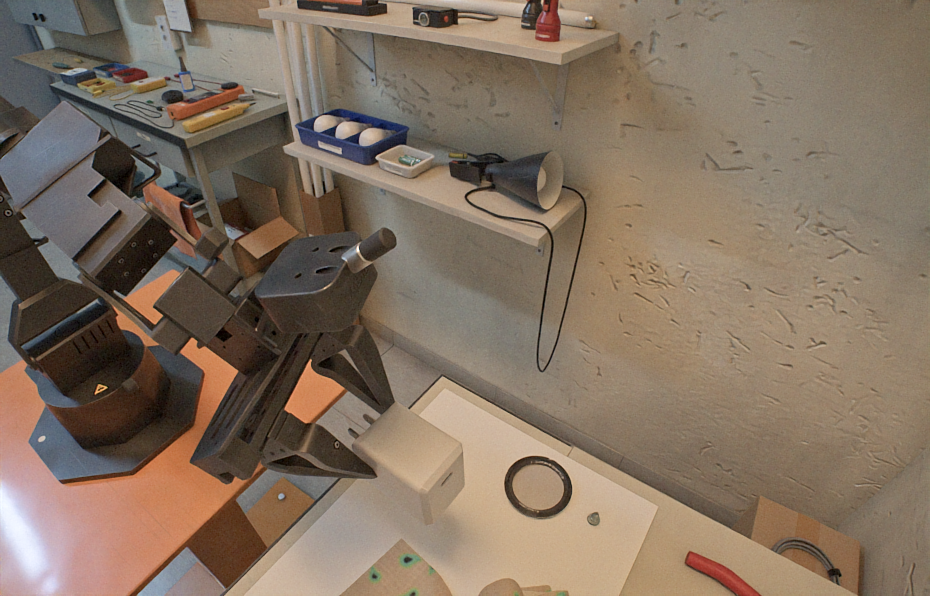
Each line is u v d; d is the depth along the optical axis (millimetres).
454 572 398
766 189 811
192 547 696
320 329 228
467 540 420
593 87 902
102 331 503
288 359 319
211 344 276
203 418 568
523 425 519
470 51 1012
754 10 683
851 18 617
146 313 710
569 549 414
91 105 1464
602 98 903
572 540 420
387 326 1800
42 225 234
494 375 1571
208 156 1300
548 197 973
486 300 1404
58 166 246
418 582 388
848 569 858
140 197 2245
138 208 243
